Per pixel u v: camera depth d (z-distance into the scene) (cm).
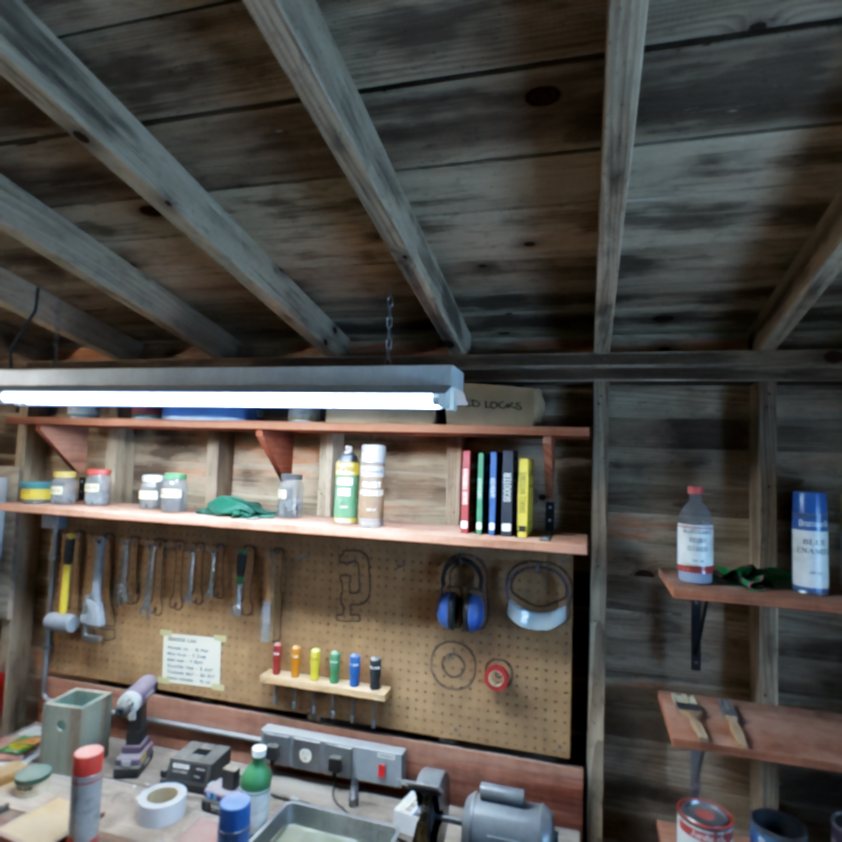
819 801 145.8
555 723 152.3
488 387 145.6
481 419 145.4
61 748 166.3
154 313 160.3
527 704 154.6
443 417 160.1
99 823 138.0
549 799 151.6
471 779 157.3
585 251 128.0
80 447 199.6
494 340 176.5
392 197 105.8
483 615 155.2
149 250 144.1
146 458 207.7
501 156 101.0
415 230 120.2
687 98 85.8
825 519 124.3
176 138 103.7
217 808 149.5
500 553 159.4
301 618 173.8
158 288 161.6
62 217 131.9
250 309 173.8
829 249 105.2
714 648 154.3
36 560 215.9
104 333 194.3
